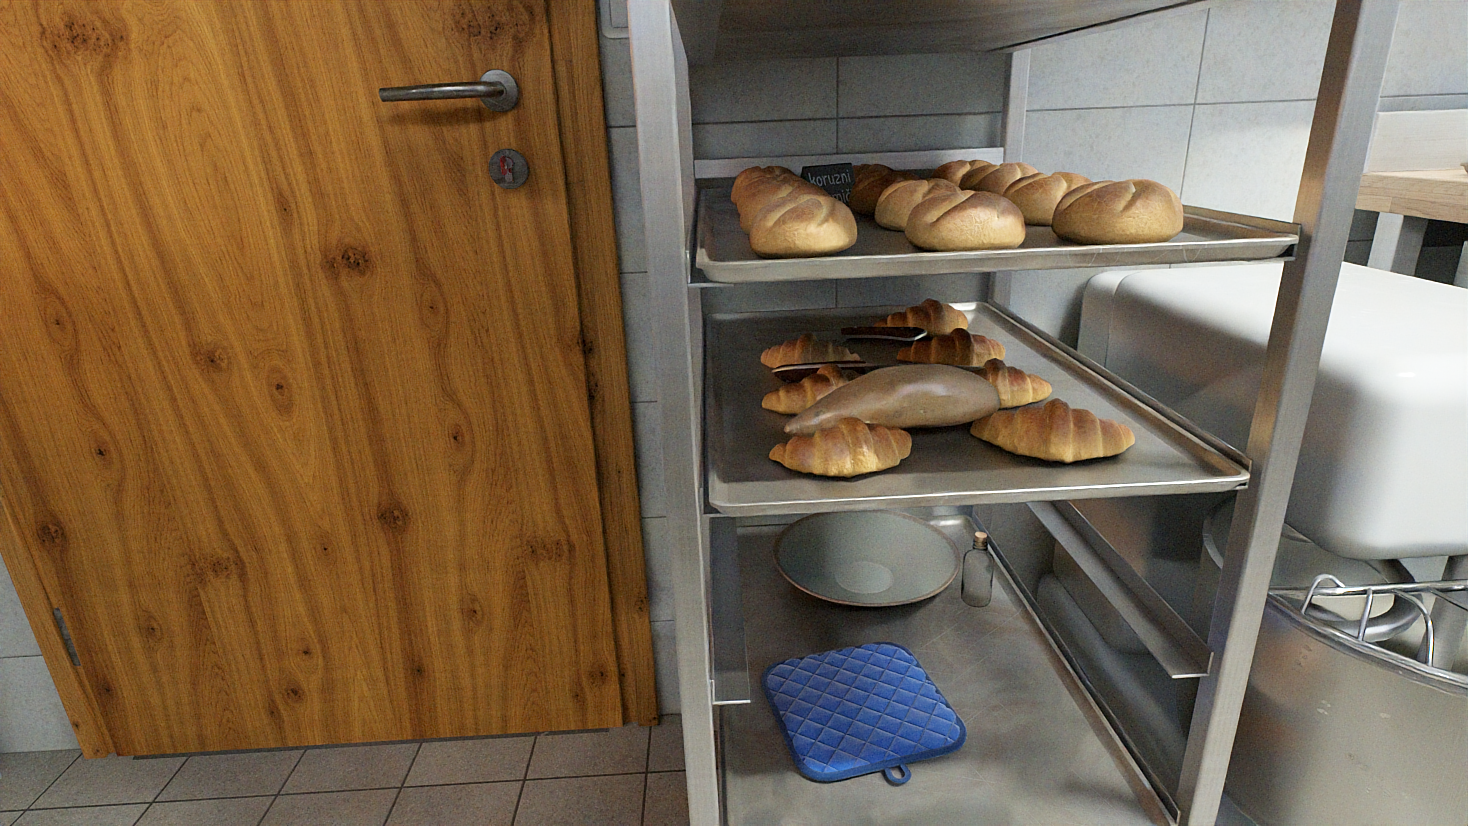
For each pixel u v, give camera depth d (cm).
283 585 125.3
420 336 112.4
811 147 108.7
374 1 97.7
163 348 111.5
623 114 106.3
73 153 102.3
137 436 115.8
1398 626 75.1
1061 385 81.9
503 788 126.6
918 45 89.1
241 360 112.6
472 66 100.7
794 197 67.3
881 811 74.5
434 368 114.1
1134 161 111.2
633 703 138.0
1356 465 65.8
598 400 118.5
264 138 102.6
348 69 100.2
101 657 128.5
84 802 127.1
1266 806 75.0
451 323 112.0
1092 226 57.7
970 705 87.3
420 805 124.0
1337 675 66.9
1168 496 100.9
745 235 71.0
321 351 112.6
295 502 120.5
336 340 112.1
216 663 129.8
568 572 126.6
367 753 134.9
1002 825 72.5
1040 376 84.9
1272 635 71.7
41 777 132.5
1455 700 61.1
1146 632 71.3
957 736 81.8
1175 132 110.0
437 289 110.2
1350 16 48.4
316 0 97.4
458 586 126.7
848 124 107.9
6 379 112.1
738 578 82.2
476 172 105.1
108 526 120.6
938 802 75.2
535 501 122.1
